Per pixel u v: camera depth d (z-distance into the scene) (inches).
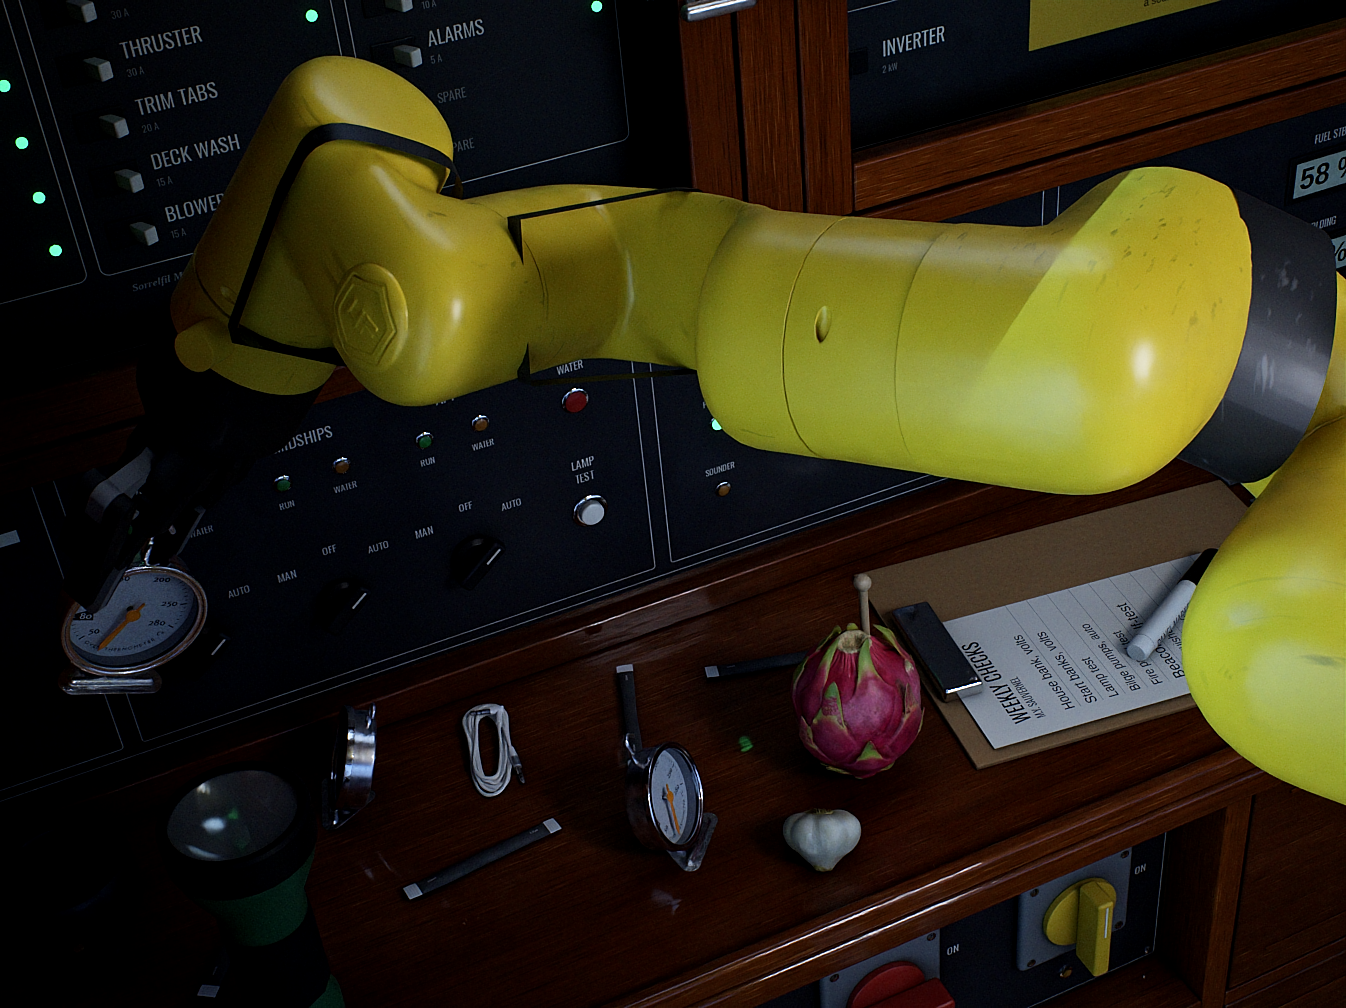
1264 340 23.47
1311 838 52.96
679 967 44.80
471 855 48.33
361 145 27.83
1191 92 51.53
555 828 48.68
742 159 46.59
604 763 50.76
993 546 57.06
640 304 29.86
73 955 45.43
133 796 50.15
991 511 58.60
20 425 41.93
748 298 24.08
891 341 22.93
